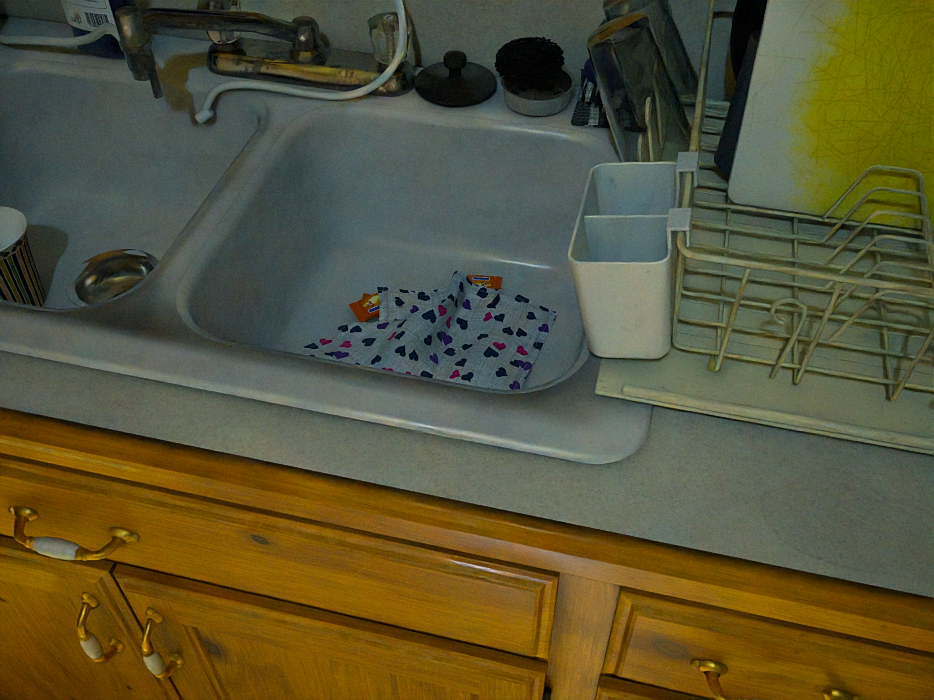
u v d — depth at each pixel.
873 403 0.702
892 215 0.814
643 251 0.709
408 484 0.679
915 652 0.658
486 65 1.080
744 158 0.821
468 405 0.716
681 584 0.642
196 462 0.697
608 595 0.724
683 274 0.747
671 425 0.717
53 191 1.189
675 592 0.651
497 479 0.682
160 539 0.800
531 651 0.782
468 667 0.839
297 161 1.009
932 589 0.618
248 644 0.941
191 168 1.138
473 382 0.961
